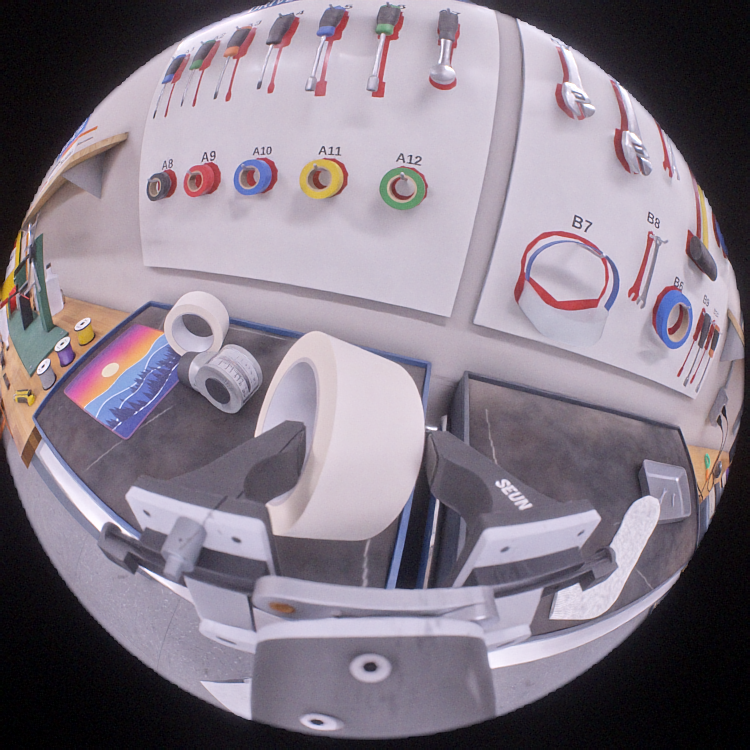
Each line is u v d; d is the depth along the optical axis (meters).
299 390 0.199
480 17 0.164
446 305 0.510
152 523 0.066
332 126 0.376
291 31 0.249
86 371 0.427
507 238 0.422
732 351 0.271
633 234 0.342
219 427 0.403
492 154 0.367
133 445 0.343
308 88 0.305
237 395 0.393
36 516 0.558
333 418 0.121
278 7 0.171
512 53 0.230
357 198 0.440
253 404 0.448
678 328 0.388
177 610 0.737
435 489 0.127
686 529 0.242
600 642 0.543
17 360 0.433
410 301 0.521
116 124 0.364
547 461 0.419
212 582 0.062
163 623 0.646
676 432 0.487
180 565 0.052
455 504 0.120
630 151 0.231
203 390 0.417
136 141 0.414
